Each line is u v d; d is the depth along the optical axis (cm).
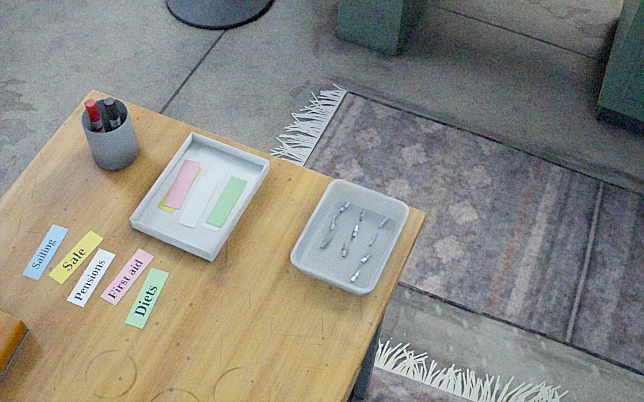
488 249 205.2
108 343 105.3
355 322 108.3
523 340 189.5
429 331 190.7
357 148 225.4
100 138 116.7
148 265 113.1
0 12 261.2
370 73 244.7
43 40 252.2
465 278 199.7
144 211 118.4
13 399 99.7
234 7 259.2
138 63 245.7
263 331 107.1
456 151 225.6
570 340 189.2
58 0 265.1
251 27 256.9
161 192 120.7
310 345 106.0
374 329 107.9
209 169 123.7
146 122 130.0
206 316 108.3
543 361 186.0
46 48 249.8
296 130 229.5
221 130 229.0
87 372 102.5
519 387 181.5
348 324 108.1
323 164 221.5
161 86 239.6
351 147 225.5
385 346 187.7
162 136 128.2
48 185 121.6
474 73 246.0
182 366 103.6
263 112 233.6
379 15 238.3
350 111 234.1
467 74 245.6
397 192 216.0
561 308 194.7
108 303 109.1
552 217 211.9
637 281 199.8
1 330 102.0
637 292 197.7
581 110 237.6
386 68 246.3
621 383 182.4
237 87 239.8
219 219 117.6
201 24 254.9
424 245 205.6
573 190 217.8
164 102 235.5
